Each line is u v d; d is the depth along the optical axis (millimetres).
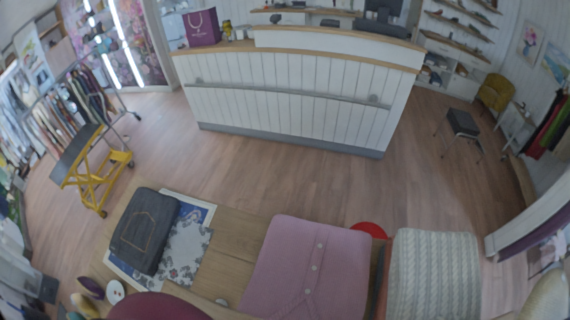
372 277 487
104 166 1781
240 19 2816
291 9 2251
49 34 1474
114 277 449
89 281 373
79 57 2389
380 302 364
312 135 1742
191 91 1688
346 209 1450
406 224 1328
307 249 464
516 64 1467
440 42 1927
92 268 447
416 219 1343
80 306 276
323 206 1476
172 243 561
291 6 2438
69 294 749
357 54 1085
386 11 1037
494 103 1891
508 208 1228
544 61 804
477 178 1517
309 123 1646
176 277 489
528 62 1158
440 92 2530
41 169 1770
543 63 837
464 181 1514
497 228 1136
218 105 1743
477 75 2113
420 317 267
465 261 327
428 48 2073
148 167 1758
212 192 1576
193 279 491
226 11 2726
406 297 306
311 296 382
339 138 1684
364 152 1725
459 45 1894
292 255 452
